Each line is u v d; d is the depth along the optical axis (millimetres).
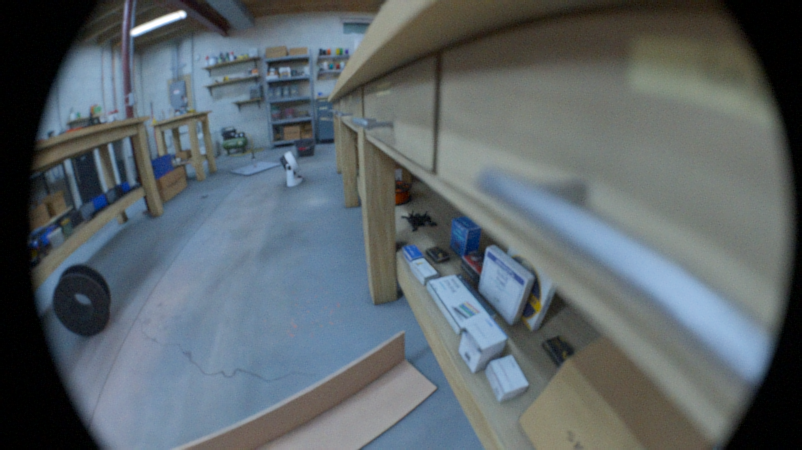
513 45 111
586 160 89
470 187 183
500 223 163
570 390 228
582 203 94
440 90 214
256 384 544
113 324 539
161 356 520
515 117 125
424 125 246
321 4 3416
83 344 377
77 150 569
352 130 1466
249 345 661
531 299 513
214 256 1089
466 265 709
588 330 492
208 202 1787
